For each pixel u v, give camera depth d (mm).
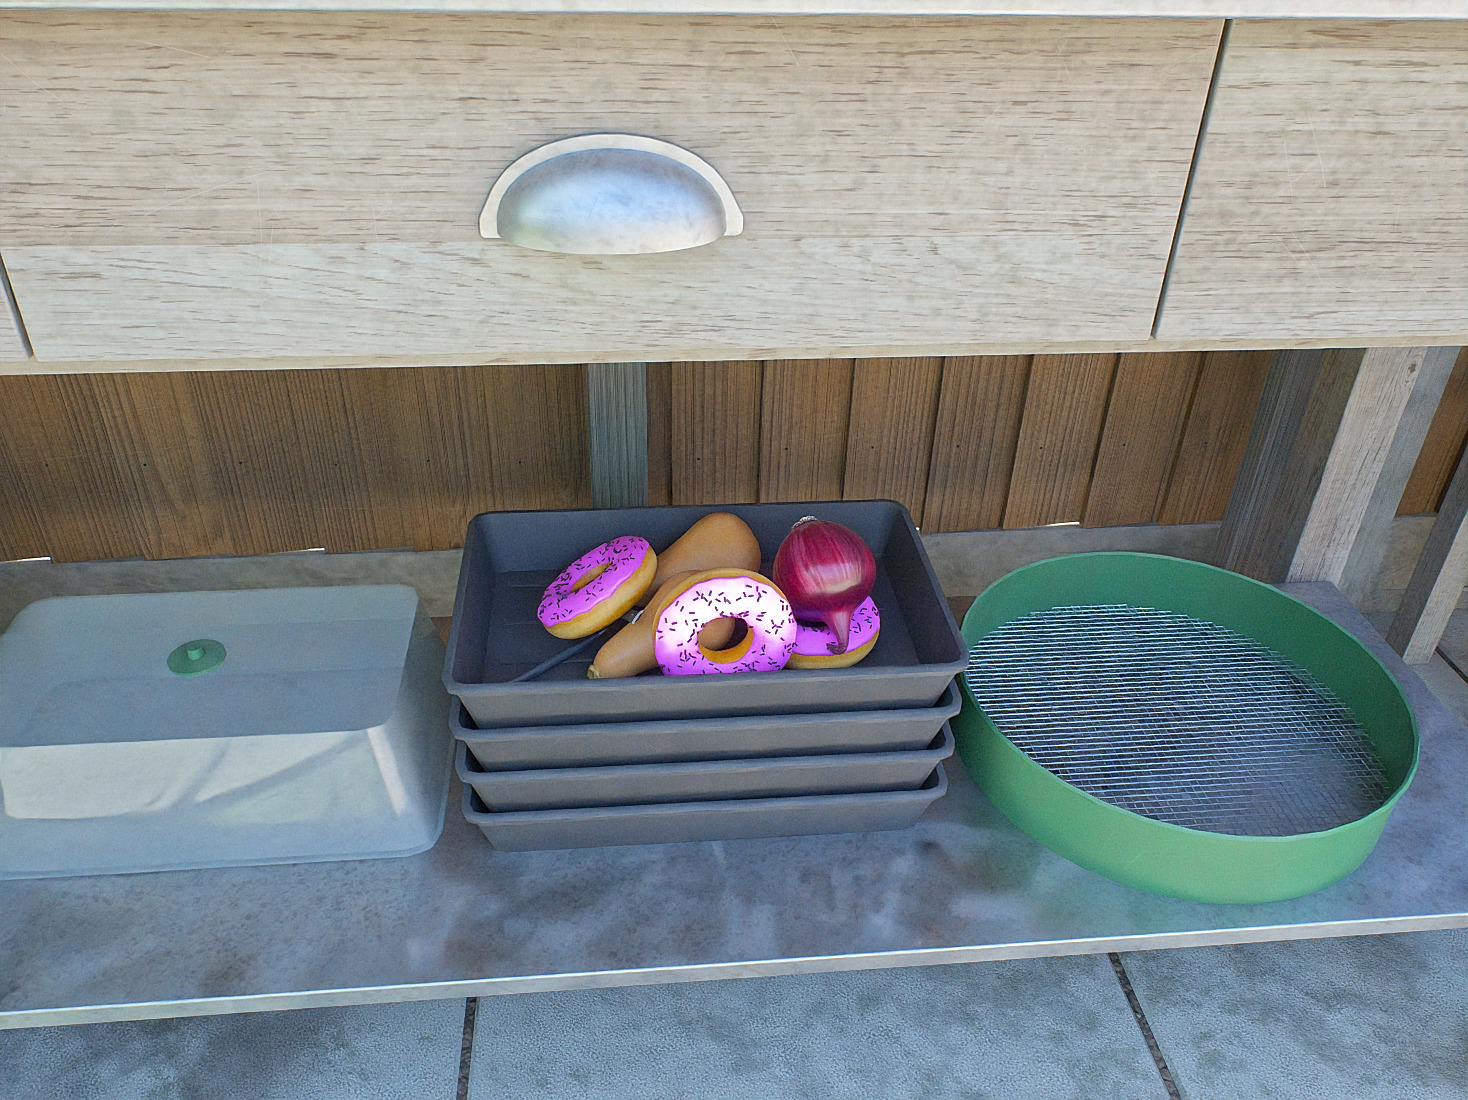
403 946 831
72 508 1285
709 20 422
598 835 898
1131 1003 1049
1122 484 1402
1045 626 1166
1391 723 987
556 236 435
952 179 463
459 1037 1004
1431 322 520
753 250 471
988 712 1055
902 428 1333
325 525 1323
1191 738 1013
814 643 873
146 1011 792
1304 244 493
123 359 472
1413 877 905
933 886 887
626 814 871
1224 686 1093
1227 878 863
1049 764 1001
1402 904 882
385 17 411
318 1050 989
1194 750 1002
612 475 1217
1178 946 864
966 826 939
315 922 847
